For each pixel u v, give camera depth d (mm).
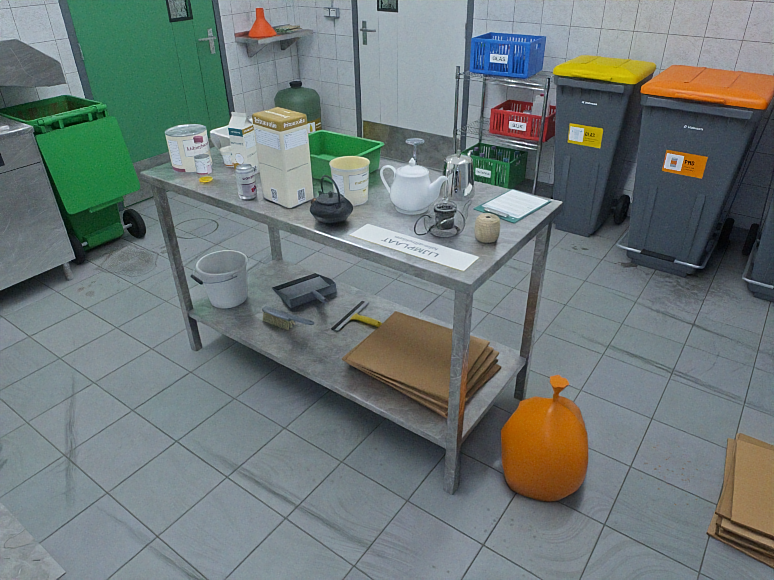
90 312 3017
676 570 1756
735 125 2694
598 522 1909
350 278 3280
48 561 1797
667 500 1975
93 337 2823
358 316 2519
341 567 1782
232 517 1940
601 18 3505
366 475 2087
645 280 3224
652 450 2168
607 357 2647
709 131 2774
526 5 3734
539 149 3659
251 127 2133
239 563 1796
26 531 1891
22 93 3369
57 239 3133
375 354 2218
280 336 2433
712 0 3132
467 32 4048
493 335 2802
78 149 3182
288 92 4752
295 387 2497
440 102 4436
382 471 2101
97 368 2619
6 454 2183
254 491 2031
